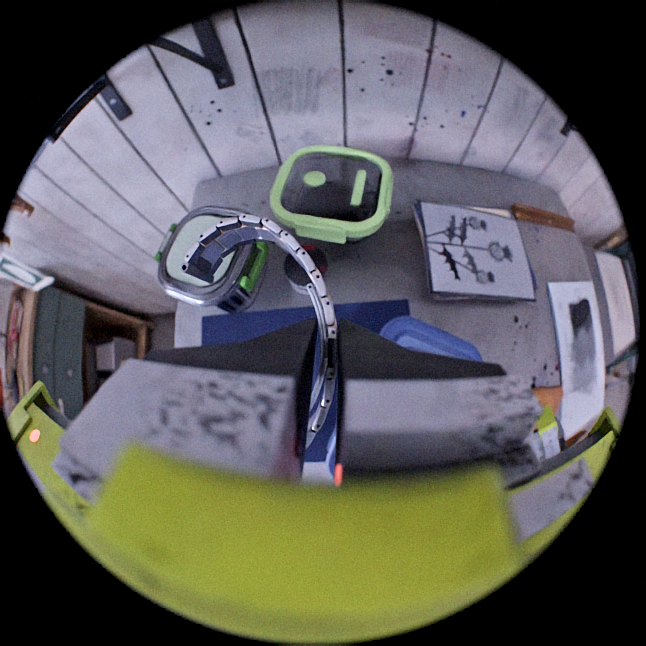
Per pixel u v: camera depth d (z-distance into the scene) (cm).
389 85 23.4
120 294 94.9
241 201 39.4
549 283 31.1
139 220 49.2
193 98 22.7
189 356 5.2
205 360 5.1
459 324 32.2
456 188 36.8
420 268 34.3
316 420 8.5
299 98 26.6
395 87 23.6
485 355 30.9
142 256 66.8
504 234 30.8
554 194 35.4
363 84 23.8
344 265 35.3
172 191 43.6
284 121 31.1
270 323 34.4
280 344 6.4
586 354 27.3
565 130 16.2
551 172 30.8
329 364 8.4
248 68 19.8
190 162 36.3
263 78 22.1
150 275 81.5
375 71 21.1
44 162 16.6
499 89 17.2
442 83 20.7
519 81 12.8
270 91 24.7
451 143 33.5
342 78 23.0
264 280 35.9
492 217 31.5
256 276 27.4
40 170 17.6
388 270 34.6
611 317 30.3
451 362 5.1
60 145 16.4
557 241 33.1
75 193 30.8
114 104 16.4
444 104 24.9
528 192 35.8
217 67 17.0
